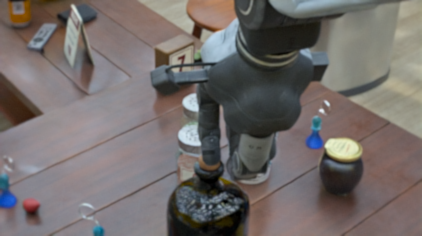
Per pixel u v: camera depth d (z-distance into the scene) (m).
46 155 1.372
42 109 2.039
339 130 1.458
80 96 2.094
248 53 0.726
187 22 3.443
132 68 2.218
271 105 0.747
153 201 1.281
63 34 2.372
